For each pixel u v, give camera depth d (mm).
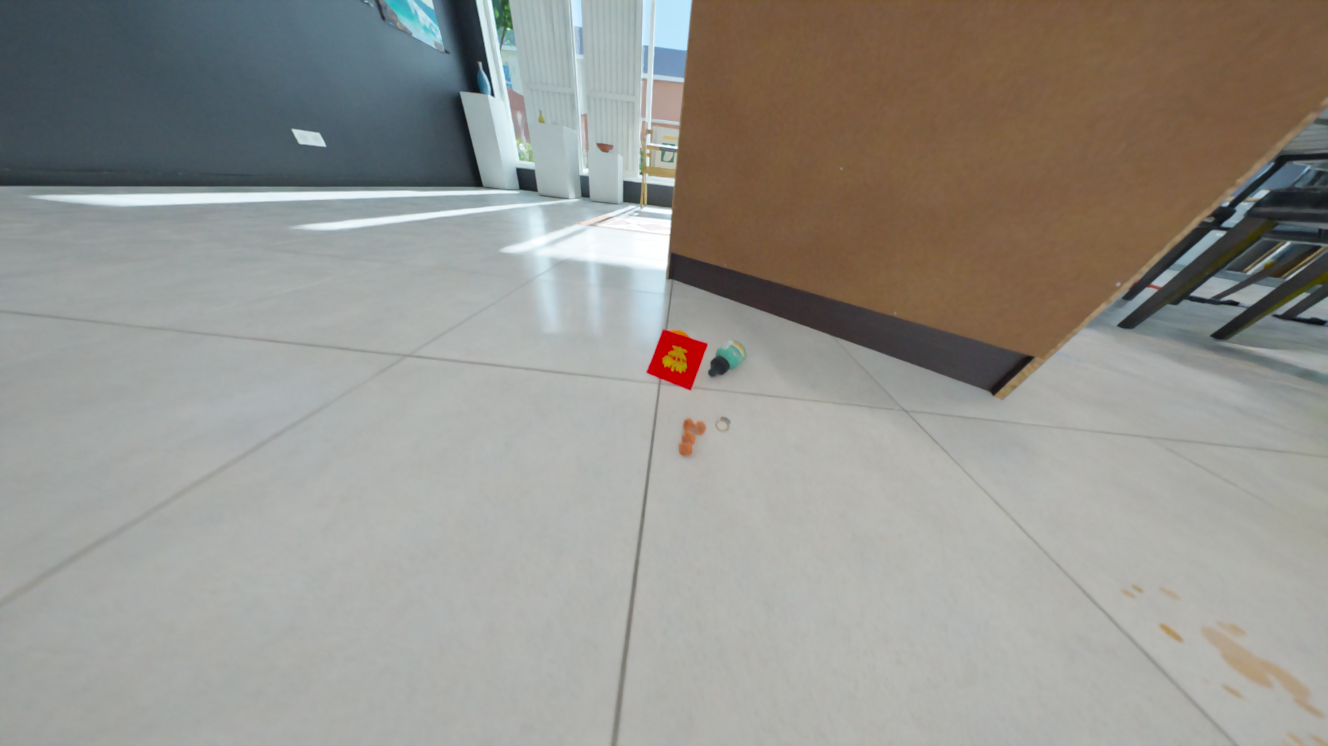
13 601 182
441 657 181
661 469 317
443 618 196
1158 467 405
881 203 523
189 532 223
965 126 427
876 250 554
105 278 561
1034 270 436
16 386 323
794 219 629
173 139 1469
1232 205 1270
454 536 239
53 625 176
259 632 182
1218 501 362
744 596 225
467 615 199
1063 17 347
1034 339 463
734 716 173
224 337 439
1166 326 1113
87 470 254
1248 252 3215
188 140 1513
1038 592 249
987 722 181
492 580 217
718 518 276
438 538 237
